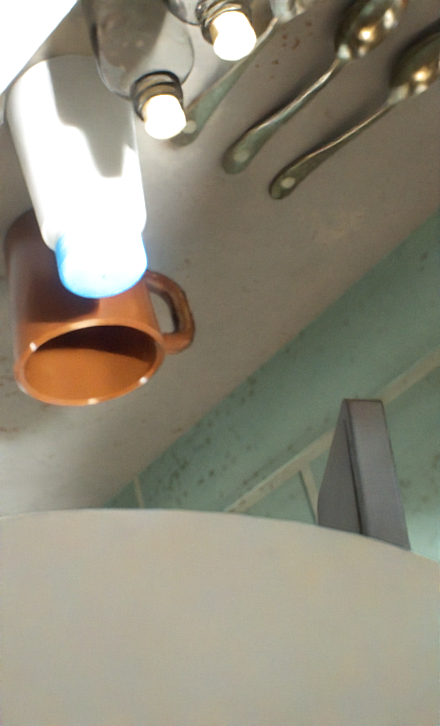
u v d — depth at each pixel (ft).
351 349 2.272
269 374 2.490
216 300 2.108
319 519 0.369
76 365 1.788
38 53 1.426
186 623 0.207
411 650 0.217
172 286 1.833
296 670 0.202
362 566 0.234
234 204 1.847
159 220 1.833
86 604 0.210
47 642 0.202
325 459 2.282
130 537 0.228
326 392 2.316
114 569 0.218
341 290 2.197
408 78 1.641
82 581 0.215
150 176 1.723
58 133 1.374
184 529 0.232
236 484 2.527
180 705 0.192
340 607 0.219
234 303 2.136
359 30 1.526
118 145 1.389
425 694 0.209
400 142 1.808
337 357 2.304
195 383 2.393
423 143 1.826
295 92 1.631
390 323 2.186
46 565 0.220
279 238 1.974
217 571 0.220
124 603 0.210
